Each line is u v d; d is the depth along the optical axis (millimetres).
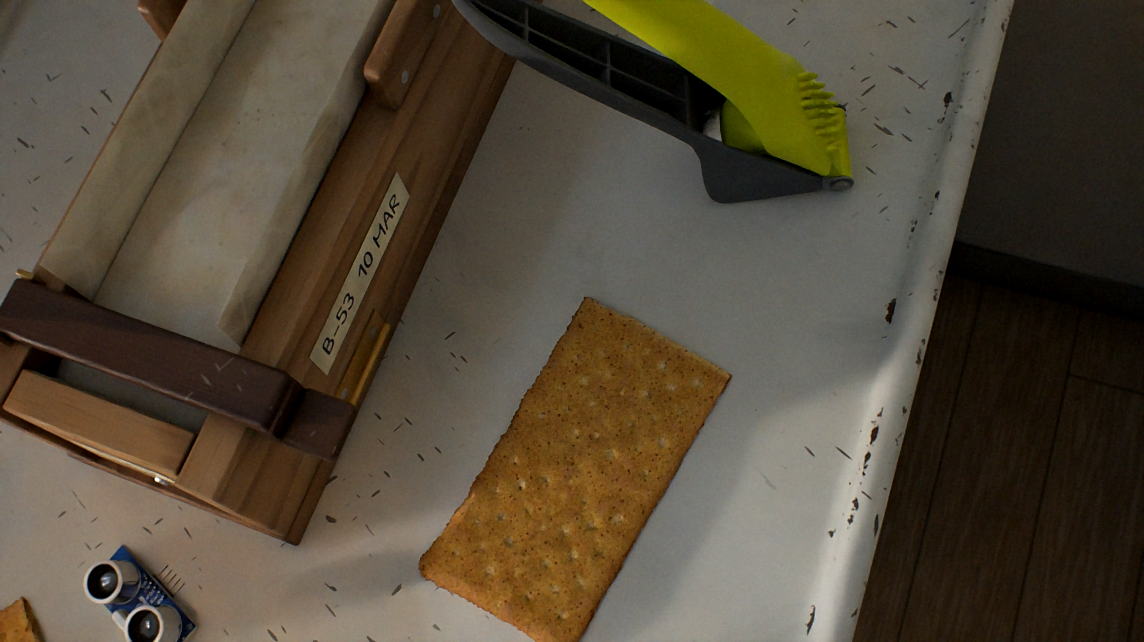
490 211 466
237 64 420
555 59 376
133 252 398
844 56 473
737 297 441
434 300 454
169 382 355
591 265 452
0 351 374
